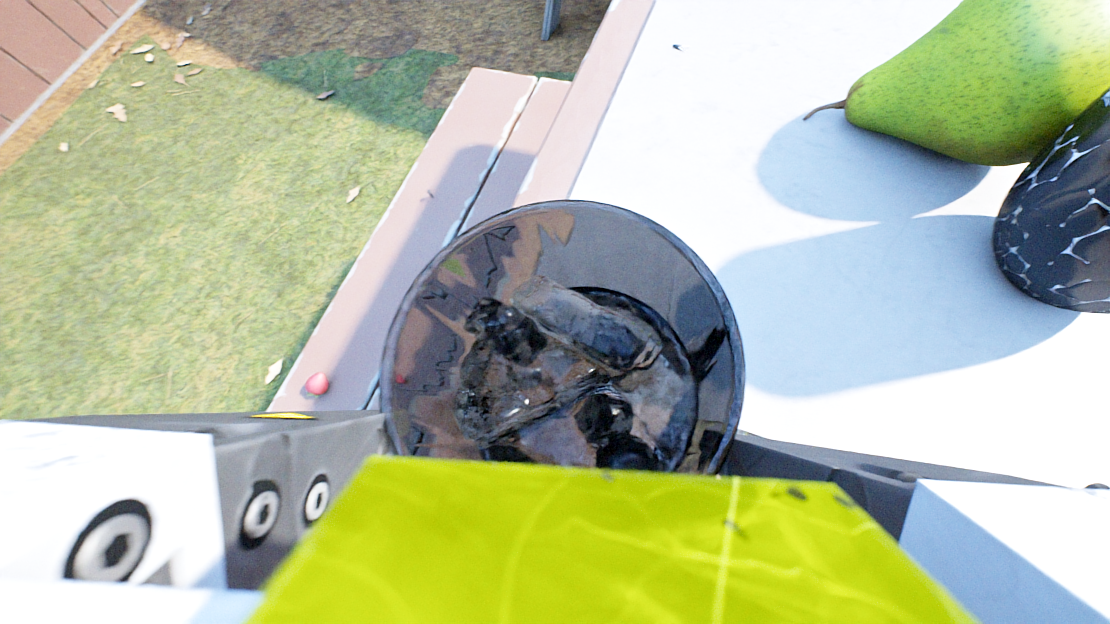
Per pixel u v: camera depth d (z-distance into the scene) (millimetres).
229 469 51
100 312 1195
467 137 676
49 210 1380
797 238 205
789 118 232
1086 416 163
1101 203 132
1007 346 176
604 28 284
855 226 204
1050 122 161
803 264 200
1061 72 151
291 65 1507
